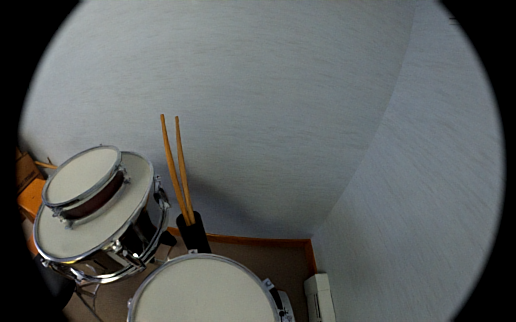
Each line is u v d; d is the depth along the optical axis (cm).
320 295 52.0
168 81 34.3
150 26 24.3
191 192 60.9
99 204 20.0
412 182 28.5
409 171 29.8
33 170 42.9
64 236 13.7
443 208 18.9
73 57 22.5
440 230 18.5
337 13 23.8
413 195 27.7
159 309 15.7
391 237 32.3
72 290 20.0
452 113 17.0
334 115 40.9
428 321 12.3
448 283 12.5
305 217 71.9
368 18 23.1
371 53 28.9
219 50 30.6
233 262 24.2
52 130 37.1
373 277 34.2
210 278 21.9
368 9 21.6
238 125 43.4
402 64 28.7
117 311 39.5
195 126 43.2
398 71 30.4
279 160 51.0
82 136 41.8
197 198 63.2
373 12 21.8
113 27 21.6
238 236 83.7
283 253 86.2
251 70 34.0
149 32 25.3
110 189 22.4
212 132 44.6
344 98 37.6
